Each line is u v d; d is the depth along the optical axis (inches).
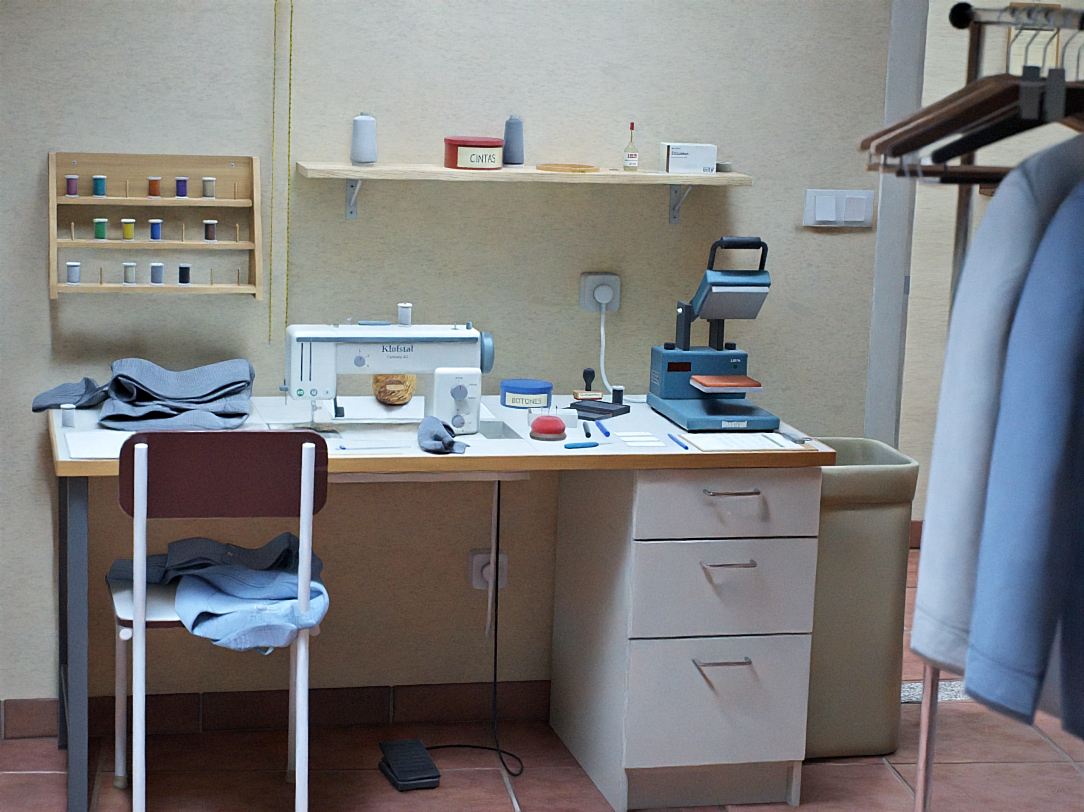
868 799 183.38
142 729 163.36
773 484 174.77
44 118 181.35
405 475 172.80
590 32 190.73
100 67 181.67
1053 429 96.42
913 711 206.92
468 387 174.64
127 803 176.13
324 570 193.76
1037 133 263.91
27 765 183.79
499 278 192.74
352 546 193.97
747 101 195.13
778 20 194.46
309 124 186.50
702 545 174.29
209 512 162.21
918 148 118.58
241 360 184.08
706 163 190.42
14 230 182.39
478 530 196.41
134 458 159.89
